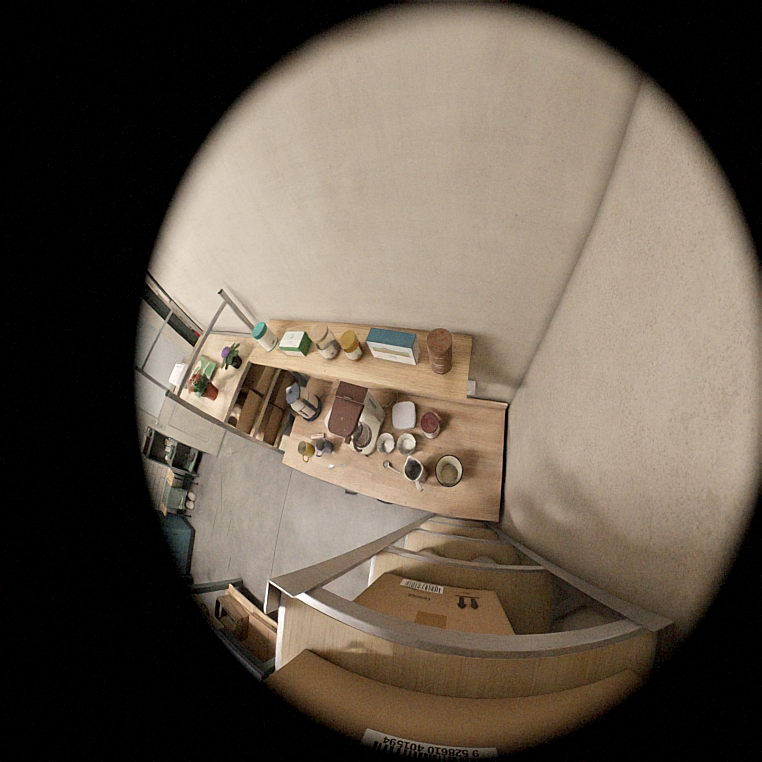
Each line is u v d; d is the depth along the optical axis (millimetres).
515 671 120
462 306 737
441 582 380
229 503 1697
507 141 325
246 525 1627
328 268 652
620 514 265
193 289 741
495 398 1292
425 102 281
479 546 700
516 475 953
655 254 229
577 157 314
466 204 453
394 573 385
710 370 143
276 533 1647
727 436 114
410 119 308
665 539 167
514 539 807
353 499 1871
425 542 707
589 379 432
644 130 191
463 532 1036
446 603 296
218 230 477
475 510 1076
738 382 106
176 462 1501
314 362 812
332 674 102
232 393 863
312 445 1190
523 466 865
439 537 715
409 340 726
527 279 600
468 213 471
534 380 861
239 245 548
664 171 177
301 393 1132
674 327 201
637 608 153
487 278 625
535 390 834
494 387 1181
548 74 208
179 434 1351
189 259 561
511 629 225
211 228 463
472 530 1040
